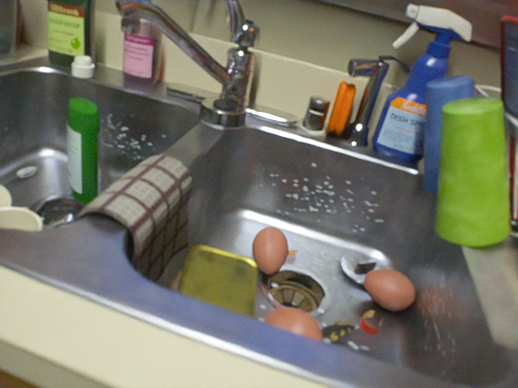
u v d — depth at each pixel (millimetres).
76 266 322
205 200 628
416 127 642
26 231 346
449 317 464
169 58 796
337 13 703
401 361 523
